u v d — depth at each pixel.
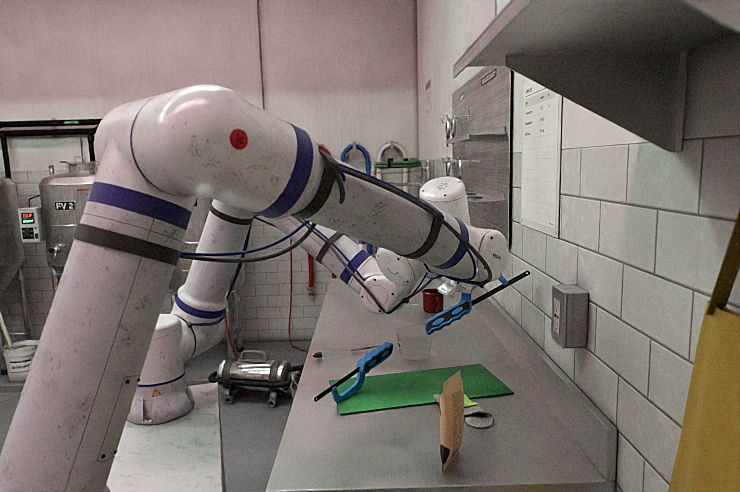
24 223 3.794
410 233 0.859
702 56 0.693
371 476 1.009
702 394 0.651
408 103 4.382
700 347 0.666
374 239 0.839
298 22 4.280
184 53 4.308
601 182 1.001
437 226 0.893
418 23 4.165
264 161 0.640
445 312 1.367
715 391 0.622
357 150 4.431
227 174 0.619
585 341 1.084
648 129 0.751
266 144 0.640
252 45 4.304
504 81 1.624
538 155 1.348
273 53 4.314
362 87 4.360
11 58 4.302
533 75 0.738
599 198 1.012
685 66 0.725
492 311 1.833
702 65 0.694
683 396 0.757
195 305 1.688
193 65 4.323
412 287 1.509
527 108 1.428
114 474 1.318
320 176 0.718
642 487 0.880
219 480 1.281
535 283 1.416
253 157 0.630
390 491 0.973
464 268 0.991
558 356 1.257
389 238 0.845
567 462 1.038
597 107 0.745
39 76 4.325
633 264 0.889
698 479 0.651
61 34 4.278
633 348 0.897
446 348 1.692
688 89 0.725
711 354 0.630
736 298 0.642
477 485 0.974
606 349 1.000
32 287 4.584
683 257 0.747
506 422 1.203
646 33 0.618
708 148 0.686
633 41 0.659
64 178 3.773
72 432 0.655
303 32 4.292
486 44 0.584
